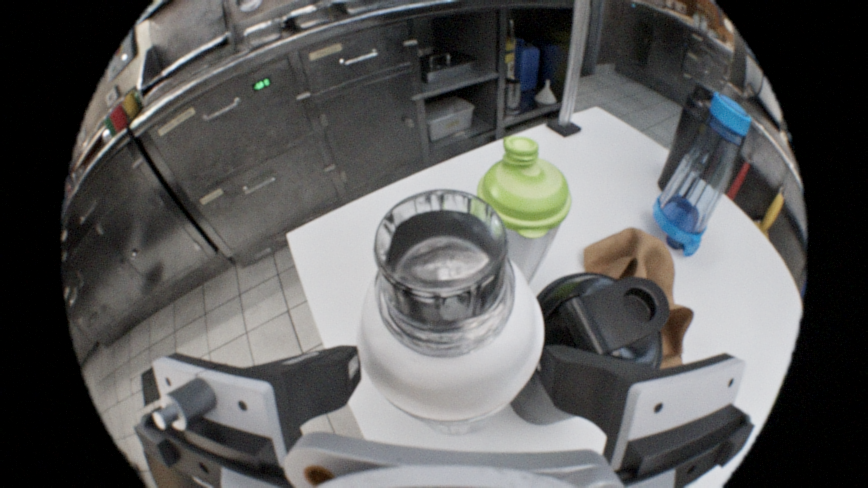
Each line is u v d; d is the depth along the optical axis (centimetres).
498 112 150.3
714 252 37.9
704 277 35.5
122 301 98.6
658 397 5.2
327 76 95.7
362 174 133.9
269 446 5.5
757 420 18.7
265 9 104.4
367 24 87.1
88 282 77.8
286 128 100.6
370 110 114.4
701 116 32.3
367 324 11.2
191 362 6.4
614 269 31.6
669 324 31.3
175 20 72.4
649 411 5.2
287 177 114.2
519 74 176.6
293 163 111.7
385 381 11.5
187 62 73.5
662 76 215.6
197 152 85.6
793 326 24.1
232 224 112.4
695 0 330.9
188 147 82.3
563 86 171.4
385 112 118.6
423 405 10.9
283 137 102.2
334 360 10.8
